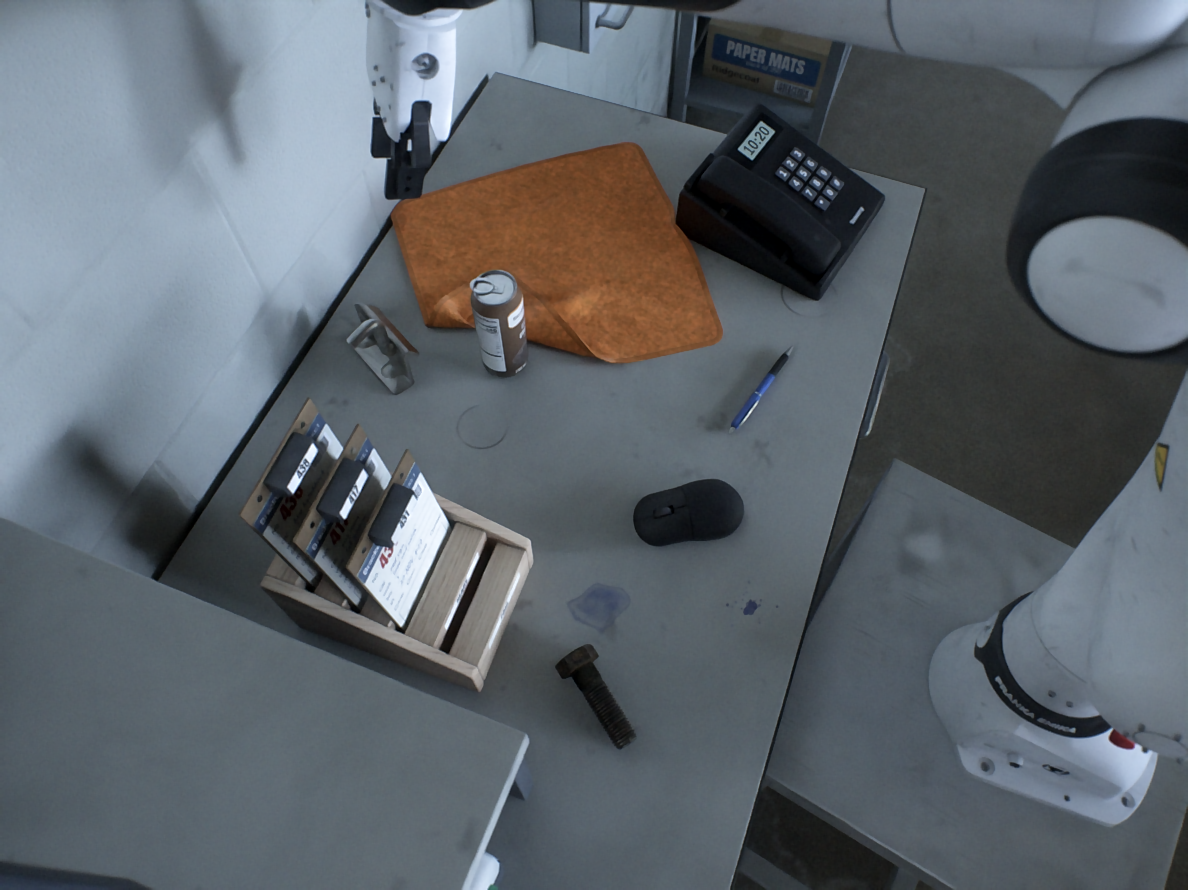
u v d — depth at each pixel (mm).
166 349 775
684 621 839
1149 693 509
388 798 537
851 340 999
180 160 717
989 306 2181
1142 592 516
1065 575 675
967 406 2038
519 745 552
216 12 698
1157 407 2040
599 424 944
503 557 814
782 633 834
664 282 1036
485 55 1198
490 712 797
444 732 556
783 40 2210
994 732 777
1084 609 661
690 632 834
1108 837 804
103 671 573
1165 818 812
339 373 974
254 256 853
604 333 1000
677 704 801
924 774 831
